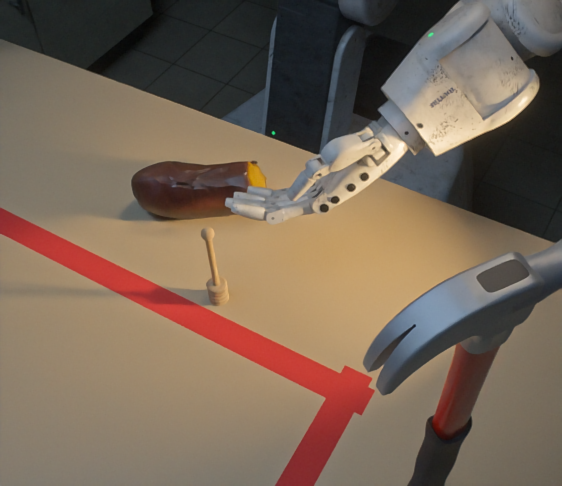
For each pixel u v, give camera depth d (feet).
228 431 2.082
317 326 2.301
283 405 2.130
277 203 2.181
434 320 1.063
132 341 2.285
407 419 2.089
